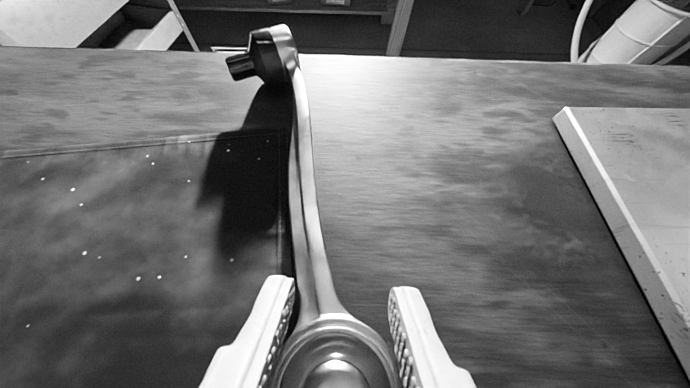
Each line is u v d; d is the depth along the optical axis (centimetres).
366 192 14.9
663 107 18.3
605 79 19.7
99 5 85.9
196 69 19.8
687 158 14.5
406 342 7.6
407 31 177.1
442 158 16.0
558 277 12.7
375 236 13.6
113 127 17.0
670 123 15.8
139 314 11.6
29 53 20.6
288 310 9.4
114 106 17.9
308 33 175.1
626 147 14.9
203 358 10.9
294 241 11.6
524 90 19.0
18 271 12.5
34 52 20.7
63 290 12.1
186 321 11.5
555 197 14.8
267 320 7.6
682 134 15.4
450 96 18.7
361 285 12.4
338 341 8.7
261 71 16.6
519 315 11.9
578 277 12.7
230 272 12.5
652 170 14.1
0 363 10.7
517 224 14.0
